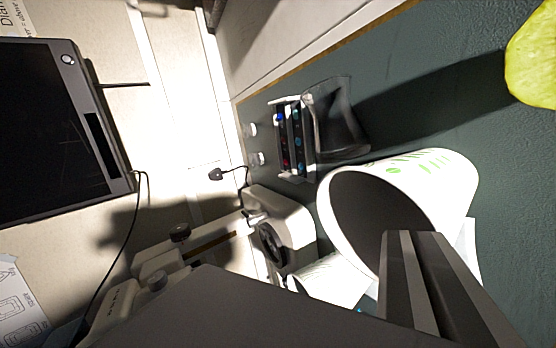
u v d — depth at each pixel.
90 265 0.456
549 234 0.111
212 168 0.544
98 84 0.404
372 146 0.196
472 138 0.129
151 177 0.498
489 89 0.116
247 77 0.415
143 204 0.497
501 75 0.111
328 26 0.203
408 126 0.161
